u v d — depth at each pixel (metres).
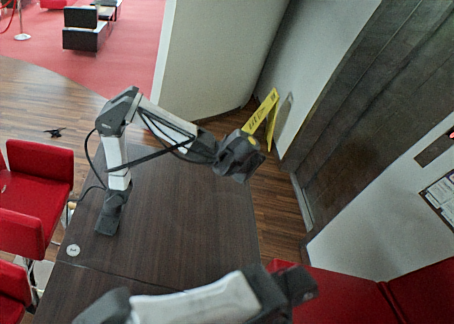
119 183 0.896
